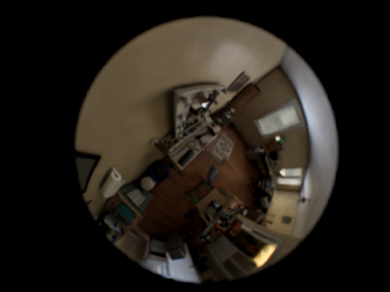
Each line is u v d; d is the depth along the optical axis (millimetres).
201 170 1784
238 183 2270
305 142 779
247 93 1115
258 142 2412
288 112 939
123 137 230
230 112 1510
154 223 882
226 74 401
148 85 156
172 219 1142
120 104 107
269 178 2620
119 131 180
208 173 1851
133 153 420
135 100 162
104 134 94
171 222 1099
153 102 264
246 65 321
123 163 344
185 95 312
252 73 523
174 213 1221
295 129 970
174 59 117
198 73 273
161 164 1266
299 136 925
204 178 1774
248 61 258
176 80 240
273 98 1061
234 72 405
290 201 1429
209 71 294
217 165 2020
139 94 157
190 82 318
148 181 893
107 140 123
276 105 1119
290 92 558
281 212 1451
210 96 537
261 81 967
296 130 952
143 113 264
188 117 649
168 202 1248
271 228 1165
